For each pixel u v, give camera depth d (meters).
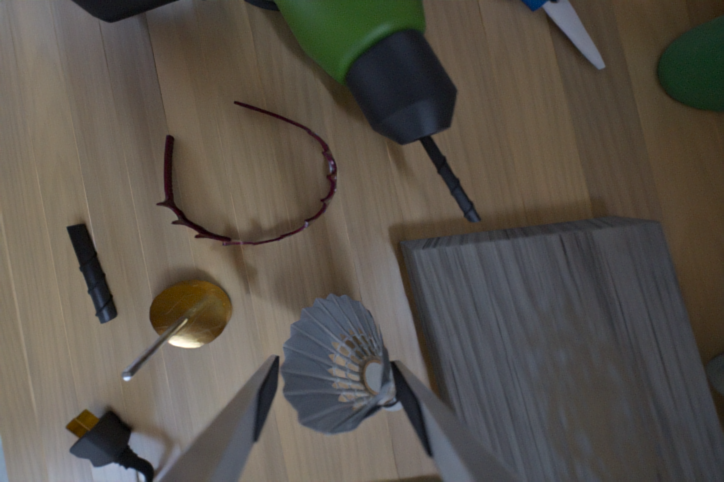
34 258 0.151
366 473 0.131
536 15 0.123
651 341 0.102
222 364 0.139
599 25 0.120
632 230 0.103
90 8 0.121
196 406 0.141
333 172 0.123
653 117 0.118
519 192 0.124
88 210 0.148
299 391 0.093
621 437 0.103
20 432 0.152
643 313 0.102
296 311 0.135
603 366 0.103
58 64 0.150
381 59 0.081
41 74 0.151
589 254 0.104
